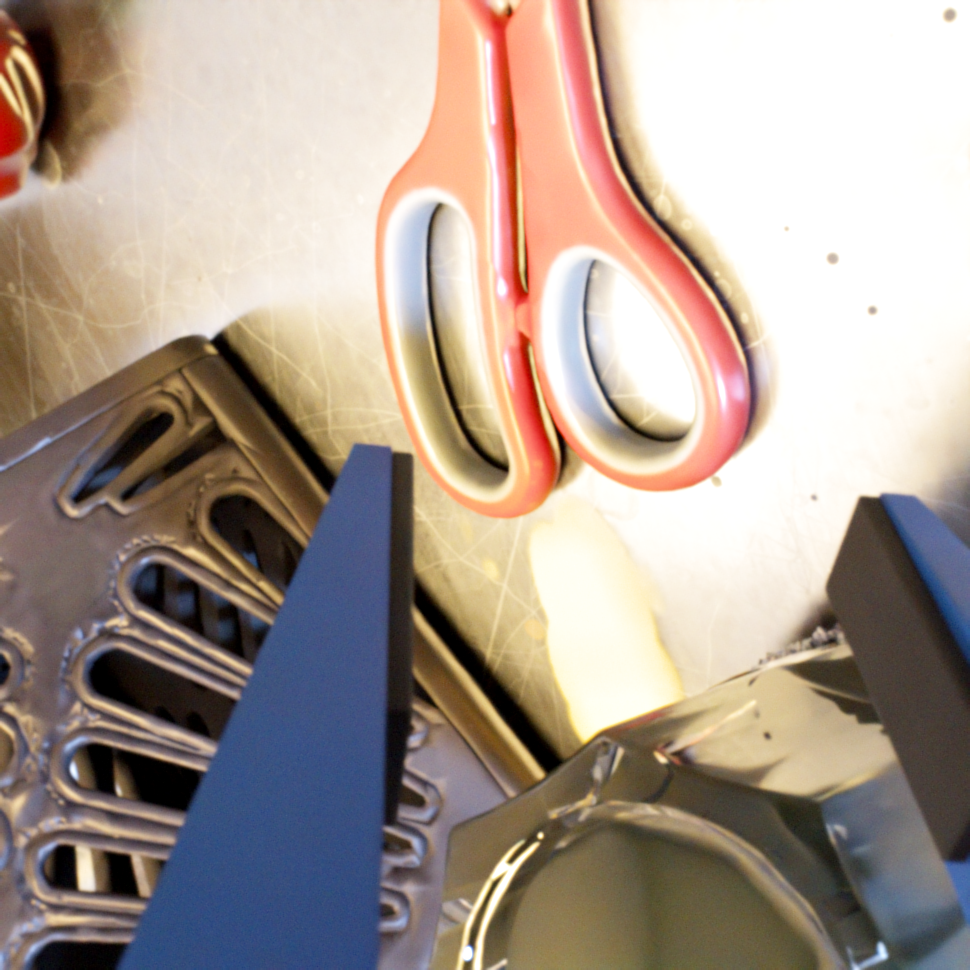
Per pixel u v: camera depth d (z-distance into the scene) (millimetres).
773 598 227
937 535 105
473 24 205
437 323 251
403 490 102
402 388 248
